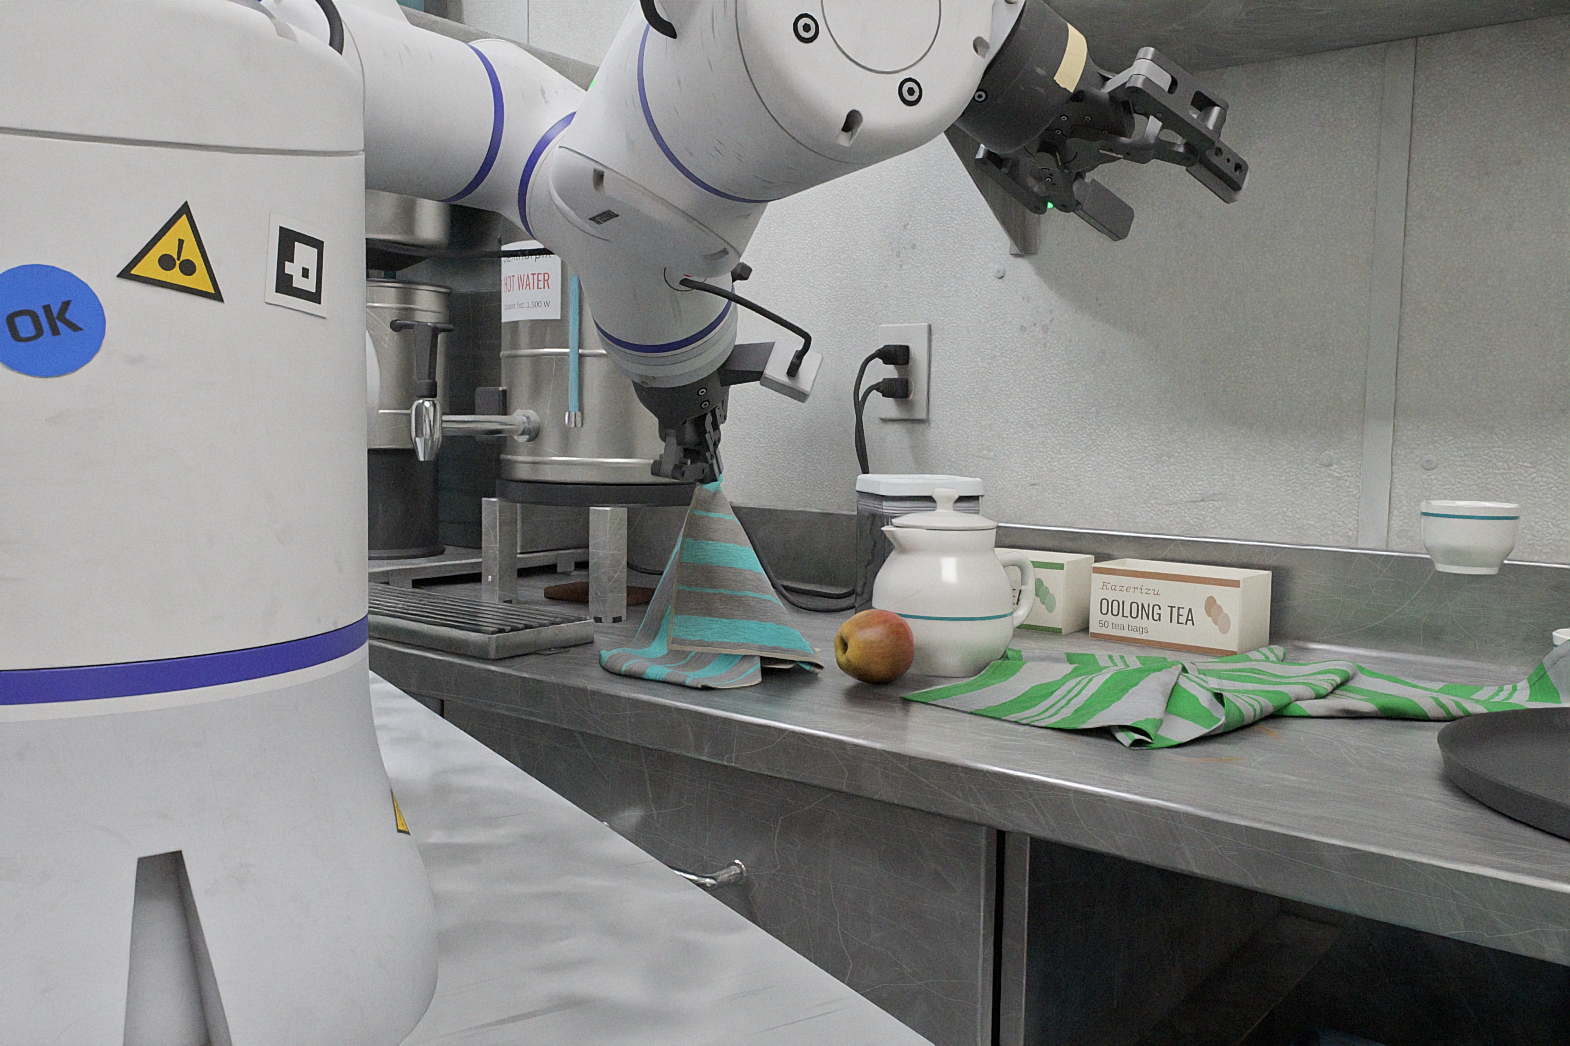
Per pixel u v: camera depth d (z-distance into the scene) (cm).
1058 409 144.8
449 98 77.7
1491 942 64.9
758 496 171.7
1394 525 124.3
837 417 163.3
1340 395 126.7
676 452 98.4
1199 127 67.3
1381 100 123.3
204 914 32.9
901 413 156.8
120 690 32.2
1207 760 83.6
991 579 108.9
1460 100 119.3
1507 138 117.2
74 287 31.0
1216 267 133.4
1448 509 107.3
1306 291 128.2
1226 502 133.9
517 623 118.1
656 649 111.1
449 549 173.4
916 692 102.2
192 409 32.8
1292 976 113.7
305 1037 34.1
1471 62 118.7
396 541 161.2
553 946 44.5
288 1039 33.7
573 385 132.4
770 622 107.5
